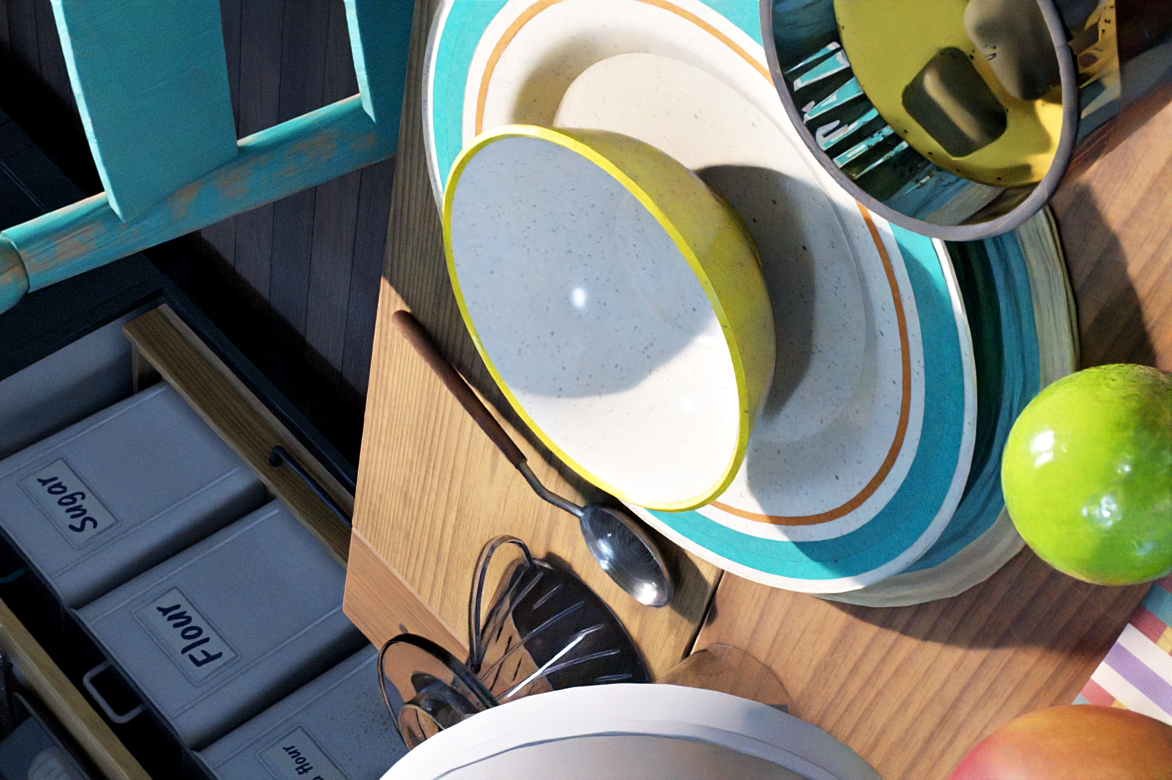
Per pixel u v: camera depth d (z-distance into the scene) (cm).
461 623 96.3
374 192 235.5
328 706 243.3
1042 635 62.9
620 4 59.6
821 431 64.4
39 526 252.4
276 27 233.7
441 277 80.8
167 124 78.7
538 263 67.2
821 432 64.3
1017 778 55.9
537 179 64.6
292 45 232.9
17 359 257.0
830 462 63.6
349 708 243.7
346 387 268.3
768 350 59.0
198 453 264.9
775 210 60.8
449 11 66.2
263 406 259.4
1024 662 64.3
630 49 61.8
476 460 86.5
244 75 245.8
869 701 72.4
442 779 18.2
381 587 101.6
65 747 231.6
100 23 73.2
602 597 84.0
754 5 54.7
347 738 240.9
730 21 56.0
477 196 64.5
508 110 67.2
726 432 63.0
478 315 67.3
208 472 263.1
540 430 67.5
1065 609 61.4
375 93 84.1
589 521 80.0
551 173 64.4
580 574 84.5
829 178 56.4
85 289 266.5
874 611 69.3
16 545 249.8
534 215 66.0
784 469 66.0
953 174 37.0
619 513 77.6
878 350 58.8
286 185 83.7
